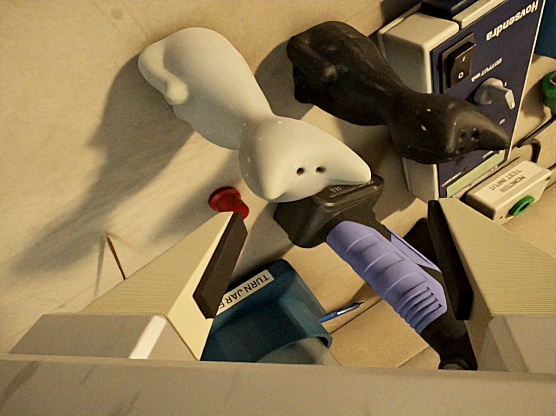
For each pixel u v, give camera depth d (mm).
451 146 129
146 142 192
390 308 576
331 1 188
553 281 52
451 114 136
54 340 55
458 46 197
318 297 455
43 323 59
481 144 144
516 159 455
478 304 54
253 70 193
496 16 197
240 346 299
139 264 253
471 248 62
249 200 264
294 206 264
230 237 82
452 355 183
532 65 326
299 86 206
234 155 227
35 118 158
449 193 329
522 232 582
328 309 503
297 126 113
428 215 81
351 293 504
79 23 142
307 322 326
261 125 117
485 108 258
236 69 142
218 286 74
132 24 151
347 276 454
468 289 57
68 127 167
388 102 161
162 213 231
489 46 212
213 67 139
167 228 243
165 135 194
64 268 223
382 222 397
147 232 236
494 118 275
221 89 137
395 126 154
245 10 170
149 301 63
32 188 179
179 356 59
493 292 52
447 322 193
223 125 139
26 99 151
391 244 237
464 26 192
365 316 581
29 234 195
